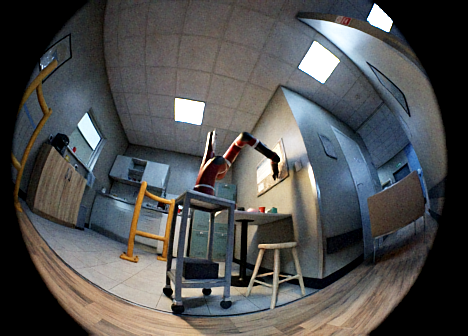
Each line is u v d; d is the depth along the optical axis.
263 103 2.346
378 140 2.495
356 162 1.620
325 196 1.023
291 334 0.192
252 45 1.433
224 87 2.114
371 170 1.821
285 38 1.246
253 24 1.134
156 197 2.059
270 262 1.344
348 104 1.932
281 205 1.480
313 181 1.075
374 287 0.206
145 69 1.688
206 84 2.066
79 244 0.650
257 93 2.174
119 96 2.071
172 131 3.098
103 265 0.589
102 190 2.134
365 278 0.387
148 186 2.895
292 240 1.137
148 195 1.911
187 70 1.818
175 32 1.211
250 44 1.423
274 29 1.154
